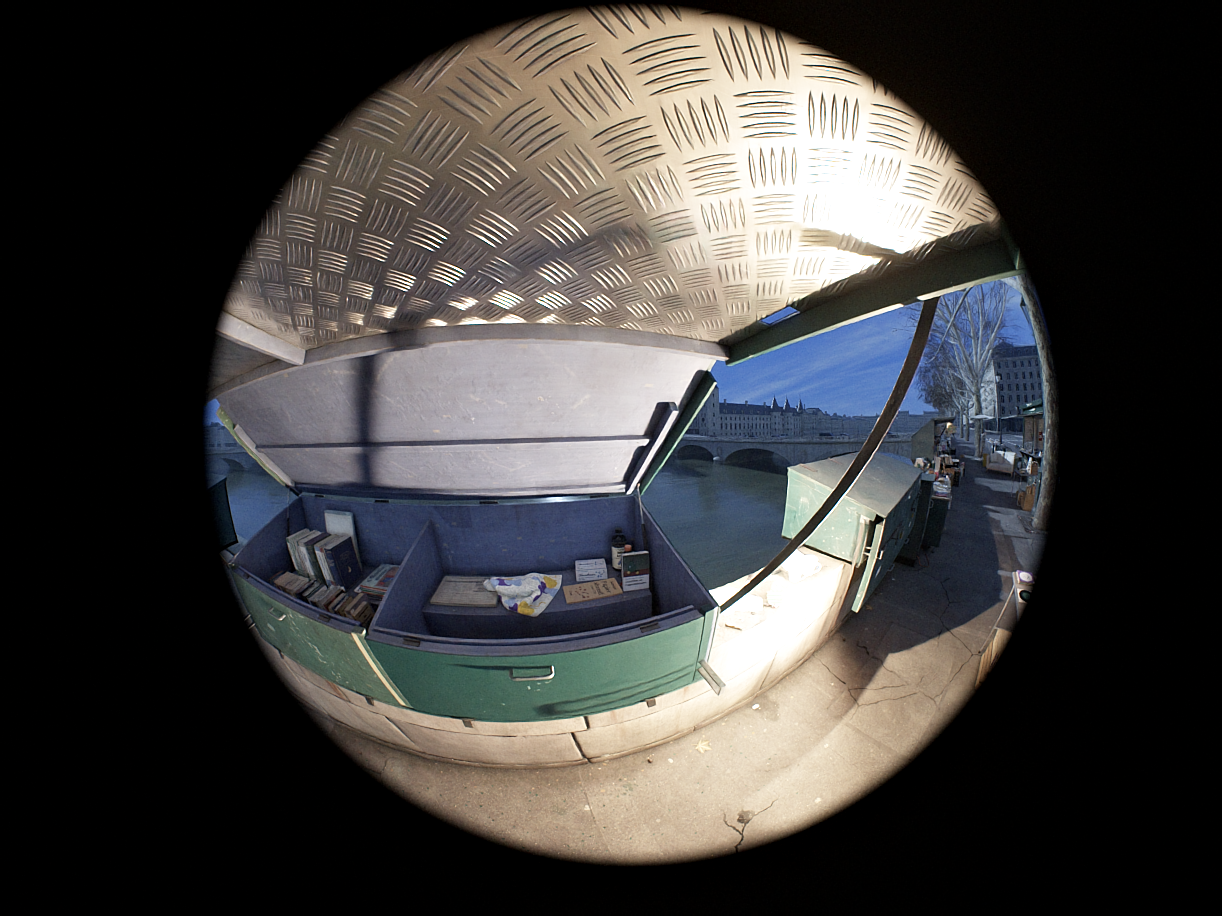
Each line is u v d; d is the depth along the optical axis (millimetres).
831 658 969
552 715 393
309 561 365
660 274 269
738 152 92
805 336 332
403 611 461
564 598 833
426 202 101
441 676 303
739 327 417
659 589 887
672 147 97
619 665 458
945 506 1414
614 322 407
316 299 119
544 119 66
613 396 634
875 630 1000
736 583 1138
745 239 192
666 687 511
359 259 116
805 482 1411
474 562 905
